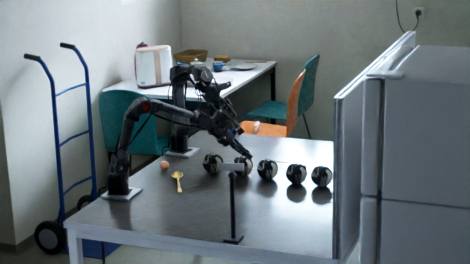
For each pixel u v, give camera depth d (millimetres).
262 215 3375
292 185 3707
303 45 6210
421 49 2788
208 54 6521
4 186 4669
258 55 6366
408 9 5852
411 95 2370
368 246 2547
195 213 3415
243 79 5653
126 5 5704
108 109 4996
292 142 4335
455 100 2328
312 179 3667
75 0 5112
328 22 6091
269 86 6402
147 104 3527
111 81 5599
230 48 6437
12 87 4600
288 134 5242
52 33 4913
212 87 3761
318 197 3556
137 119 3537
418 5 5819
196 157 4133
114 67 5621
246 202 3520
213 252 3157
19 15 4606
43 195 4965
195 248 3182
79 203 5137
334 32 6095
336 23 6071
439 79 2354
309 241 3116
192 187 3716
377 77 2394
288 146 4270
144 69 5414
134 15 5820
